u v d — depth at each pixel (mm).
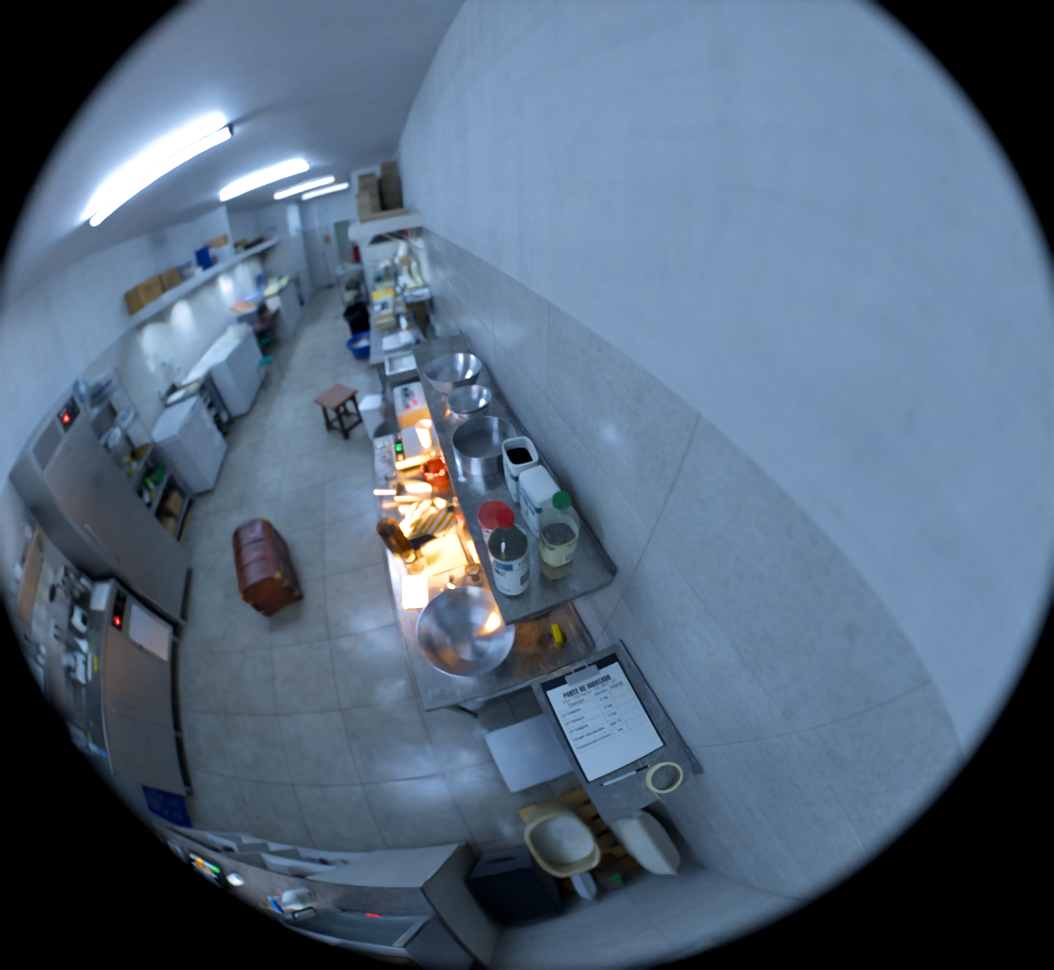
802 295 220
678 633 547
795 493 276
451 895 339
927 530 132
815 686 242
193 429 2541
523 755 1263
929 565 125
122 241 1404
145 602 1197
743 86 160
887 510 174
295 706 1360
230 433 3522
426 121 1395
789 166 174
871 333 167
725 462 381
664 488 516
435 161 1401
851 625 209
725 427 357
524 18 346
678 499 488
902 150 69
